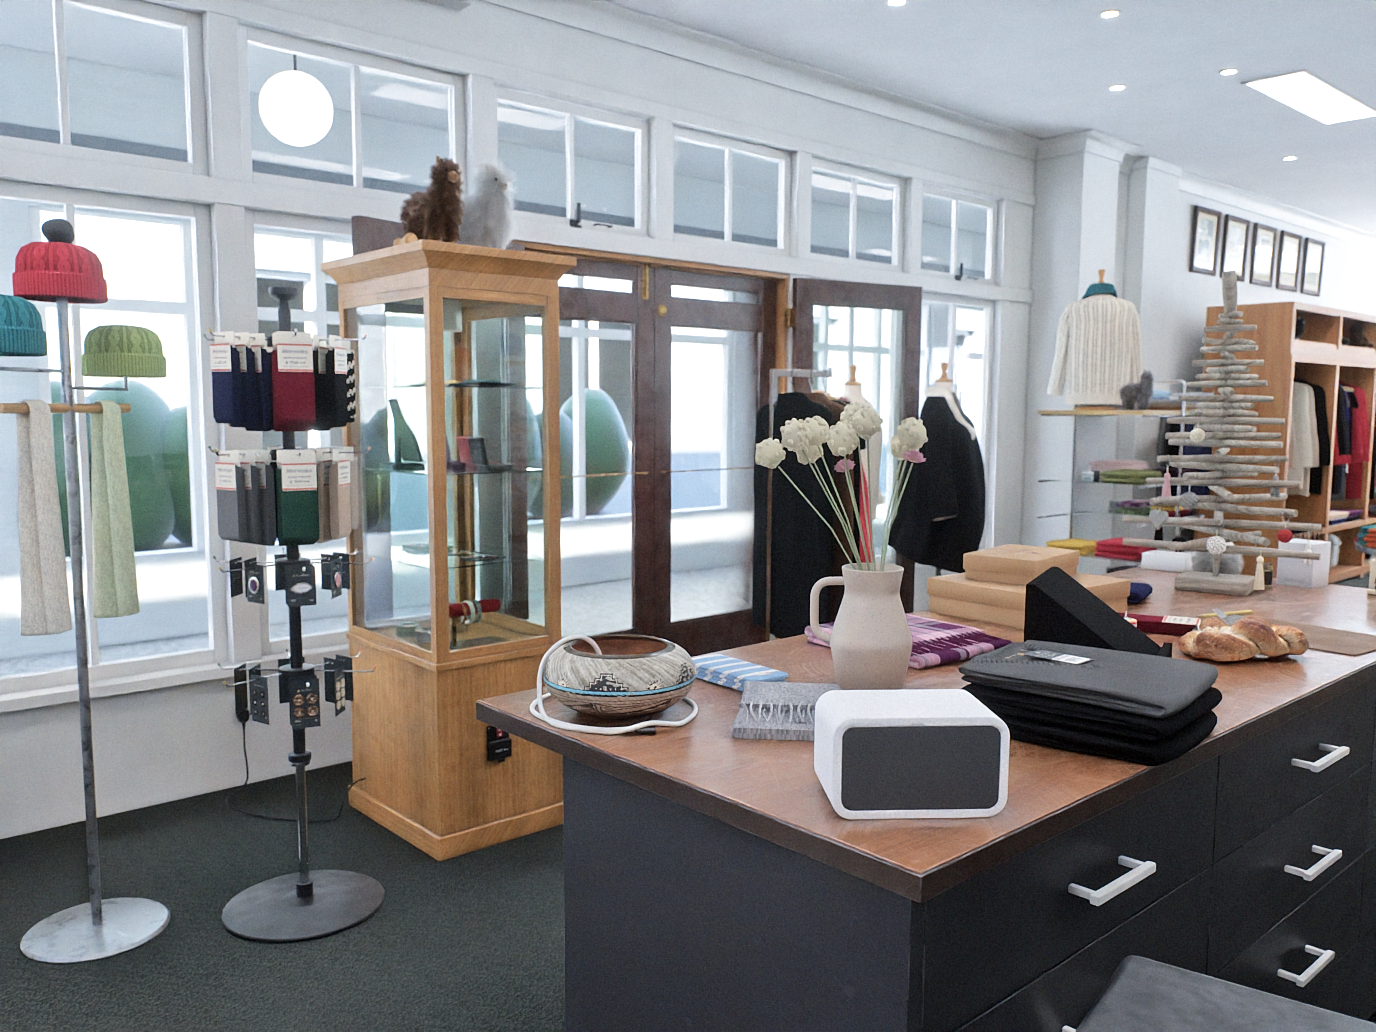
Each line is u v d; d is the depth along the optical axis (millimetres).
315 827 3517
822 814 1234
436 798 3267
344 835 3453
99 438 2789
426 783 3309
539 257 3281
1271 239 9056
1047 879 1310
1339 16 4695
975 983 1220
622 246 4820
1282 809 1823
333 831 3485
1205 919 1643
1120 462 6733
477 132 4305
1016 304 6989
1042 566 2366
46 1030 2371
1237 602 2598
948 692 1315
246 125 3766
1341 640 2160
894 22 4791
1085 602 1955
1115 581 2422
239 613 3839
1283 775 1813
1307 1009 1056
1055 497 7047
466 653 3274
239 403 2654
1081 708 1449
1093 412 6255
